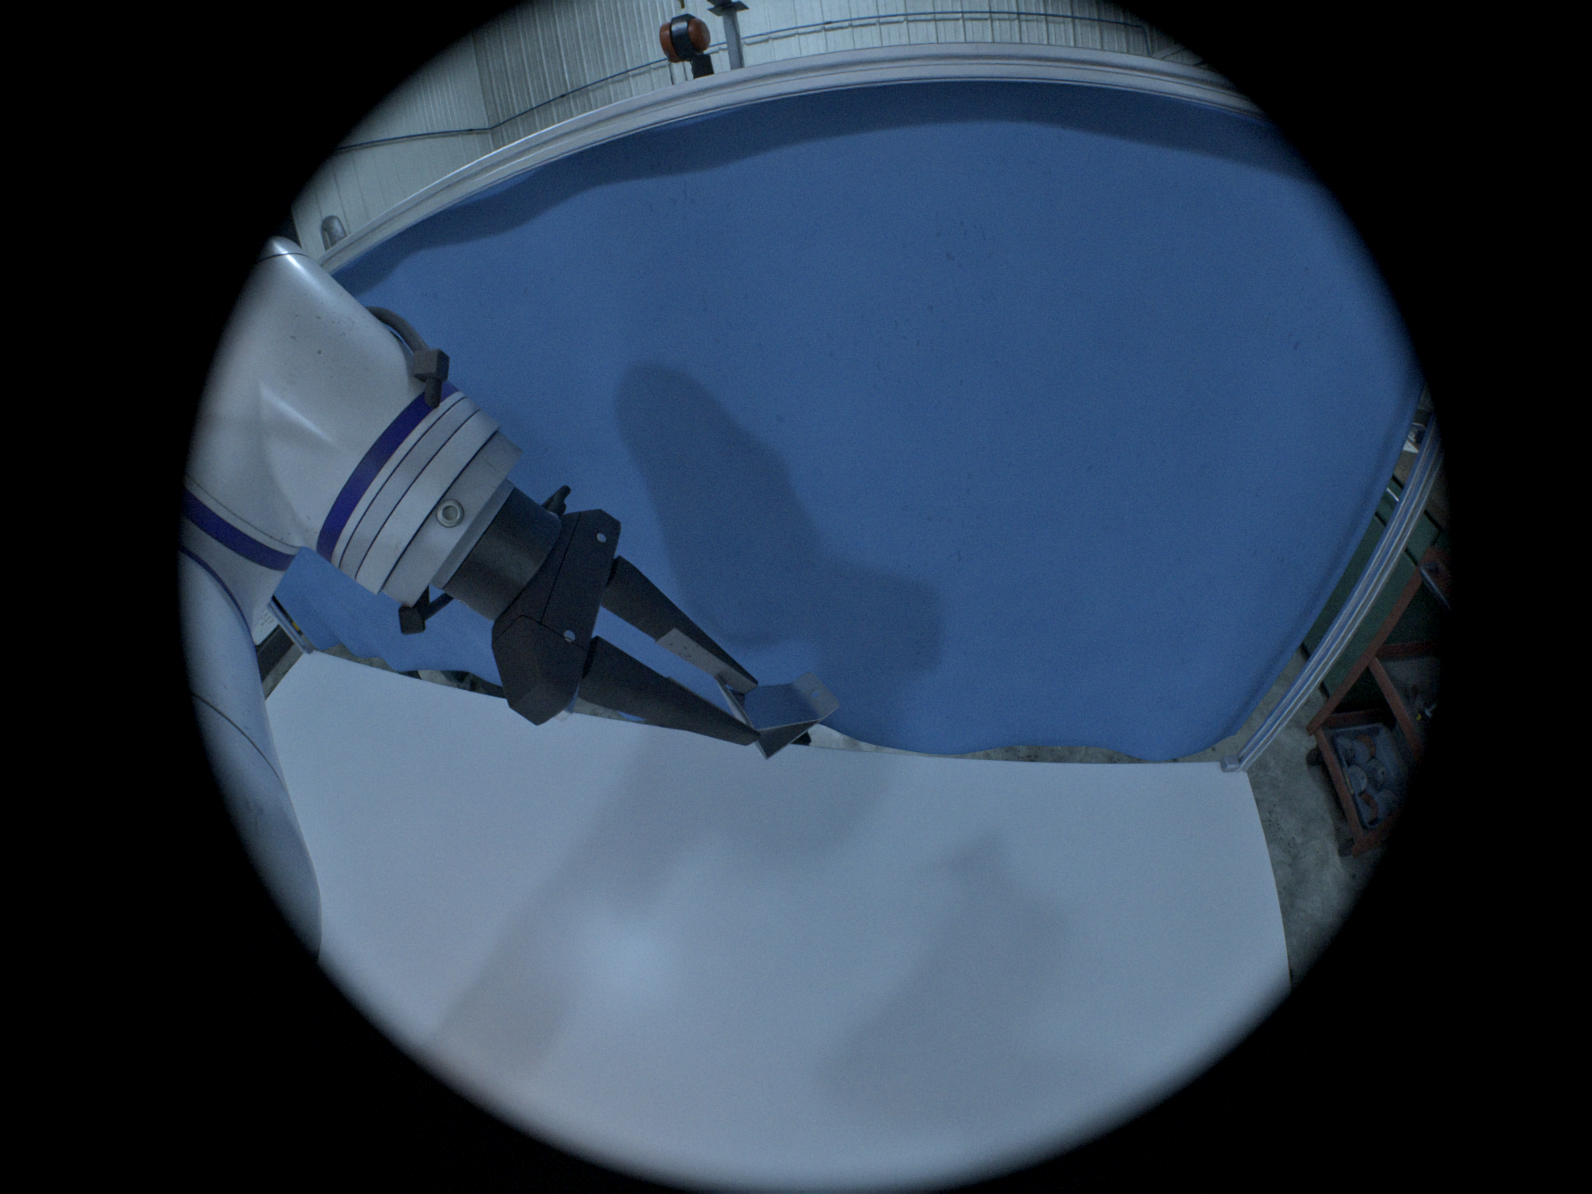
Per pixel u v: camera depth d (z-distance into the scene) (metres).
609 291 0.344
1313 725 1.172
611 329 0.364
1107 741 0.593
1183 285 0.270
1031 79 0.197
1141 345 0.303
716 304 0.349
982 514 0.402
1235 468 0.341
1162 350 0.301
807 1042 0.396
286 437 0.133
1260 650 0.439
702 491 0.455
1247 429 0.319
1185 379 0.310
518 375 0.412
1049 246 0.272
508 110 4.079
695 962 0.468
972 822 0.560
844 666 0.575
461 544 0.195
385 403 0.158
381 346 0.162
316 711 0.792
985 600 0.459
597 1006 0.428
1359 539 0.354
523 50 3.578
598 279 0.339
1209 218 0.238
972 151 0.244
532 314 0.376
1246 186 0.216
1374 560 0.320
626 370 0.386
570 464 0.472
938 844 0.546
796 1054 0.387
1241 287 0.259
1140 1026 0.347
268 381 0.124
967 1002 0.408
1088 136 0.225
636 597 0.288
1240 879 0.431
